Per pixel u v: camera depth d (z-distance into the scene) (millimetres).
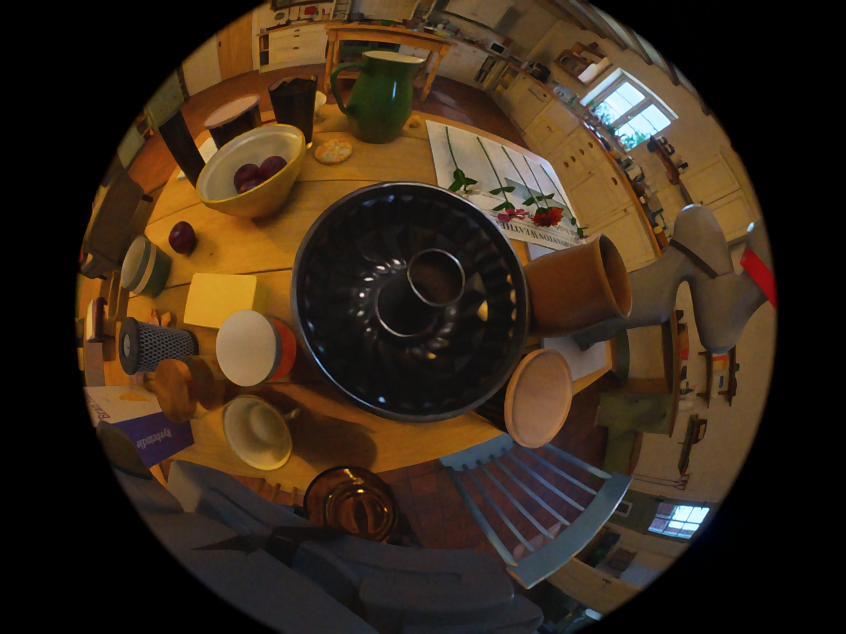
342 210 177
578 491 1305
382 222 236
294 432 203
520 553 959
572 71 928
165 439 75
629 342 1613
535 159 539
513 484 1077
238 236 215
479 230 242
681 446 664
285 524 55
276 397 205
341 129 307
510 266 237
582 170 1431
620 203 1163
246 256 218
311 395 222
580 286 171
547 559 160
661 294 186
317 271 183
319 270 185
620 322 278
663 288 181
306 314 160
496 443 604
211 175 137
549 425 195
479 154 414
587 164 1346
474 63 1677
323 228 168
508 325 235
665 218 970
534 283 222
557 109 1327
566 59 840
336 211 170
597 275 151
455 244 273
